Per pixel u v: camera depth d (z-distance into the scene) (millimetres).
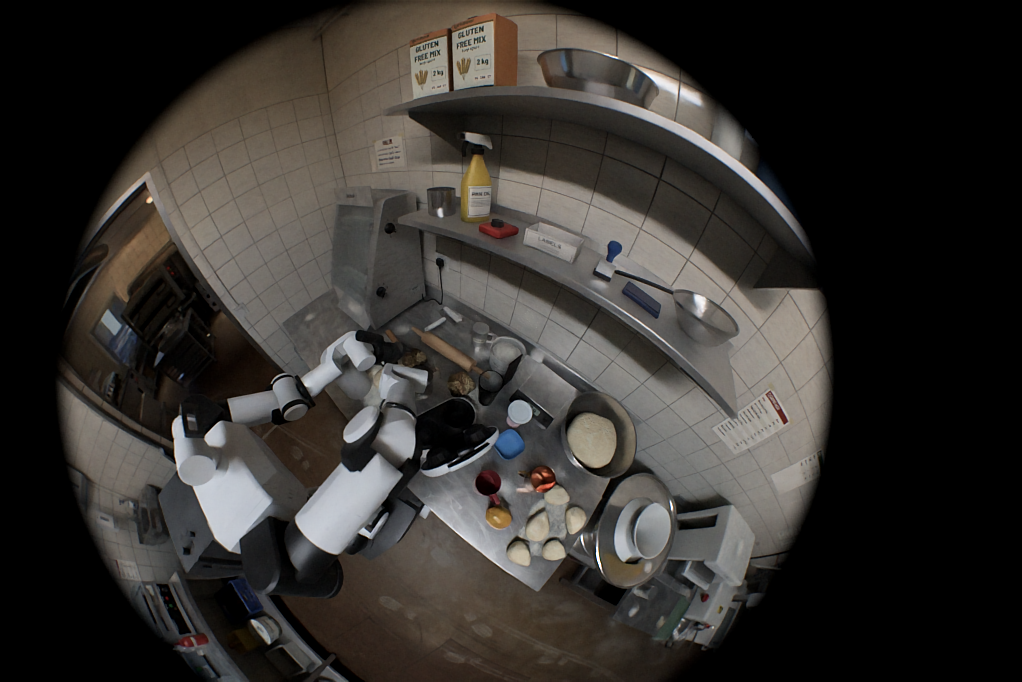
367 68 259
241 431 329
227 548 168
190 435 173
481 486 673
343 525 233
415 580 1091
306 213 919
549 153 348
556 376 859
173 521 137
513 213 559
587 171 324
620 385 685
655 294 371
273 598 842
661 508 502
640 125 93
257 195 629
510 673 559
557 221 492
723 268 199
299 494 340
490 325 1015
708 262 229
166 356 1463
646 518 560
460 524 610
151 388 1739
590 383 784
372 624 862
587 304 608
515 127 334
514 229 466
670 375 488
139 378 1443
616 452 656
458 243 821
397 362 876
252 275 895
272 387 525
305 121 486
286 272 1065
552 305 717
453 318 1070
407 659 686
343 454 289
